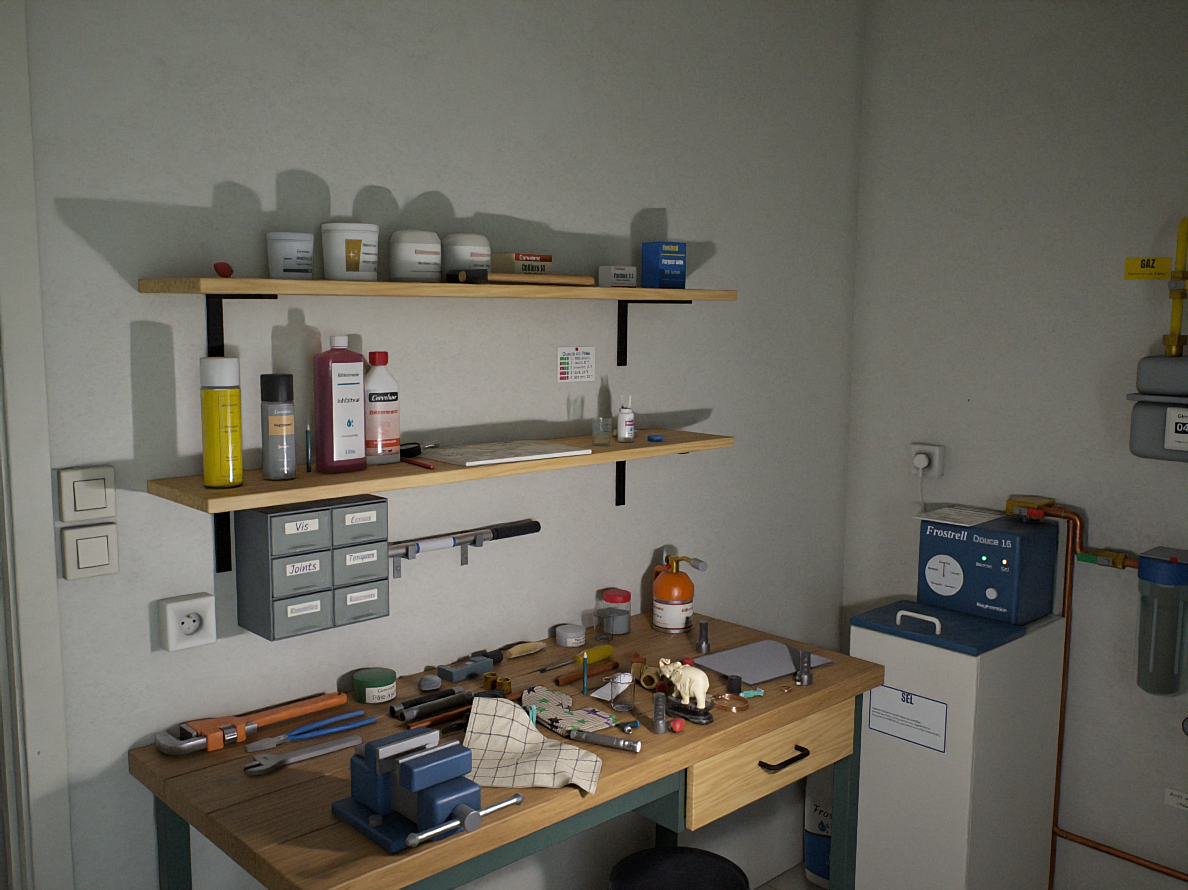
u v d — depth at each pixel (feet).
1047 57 8.598
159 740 5.741
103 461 5.568
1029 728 8.406
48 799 5.509
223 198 5.864
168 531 5.838
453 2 6.743
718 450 8.930
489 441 7.280
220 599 6.079
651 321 8.236
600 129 7.687
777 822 10.044
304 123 6.142
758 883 9.932
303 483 5.665
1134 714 8.521
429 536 7.019
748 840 9.759
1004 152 8.914
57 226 5.308
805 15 9.148
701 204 8.491
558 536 7.798
